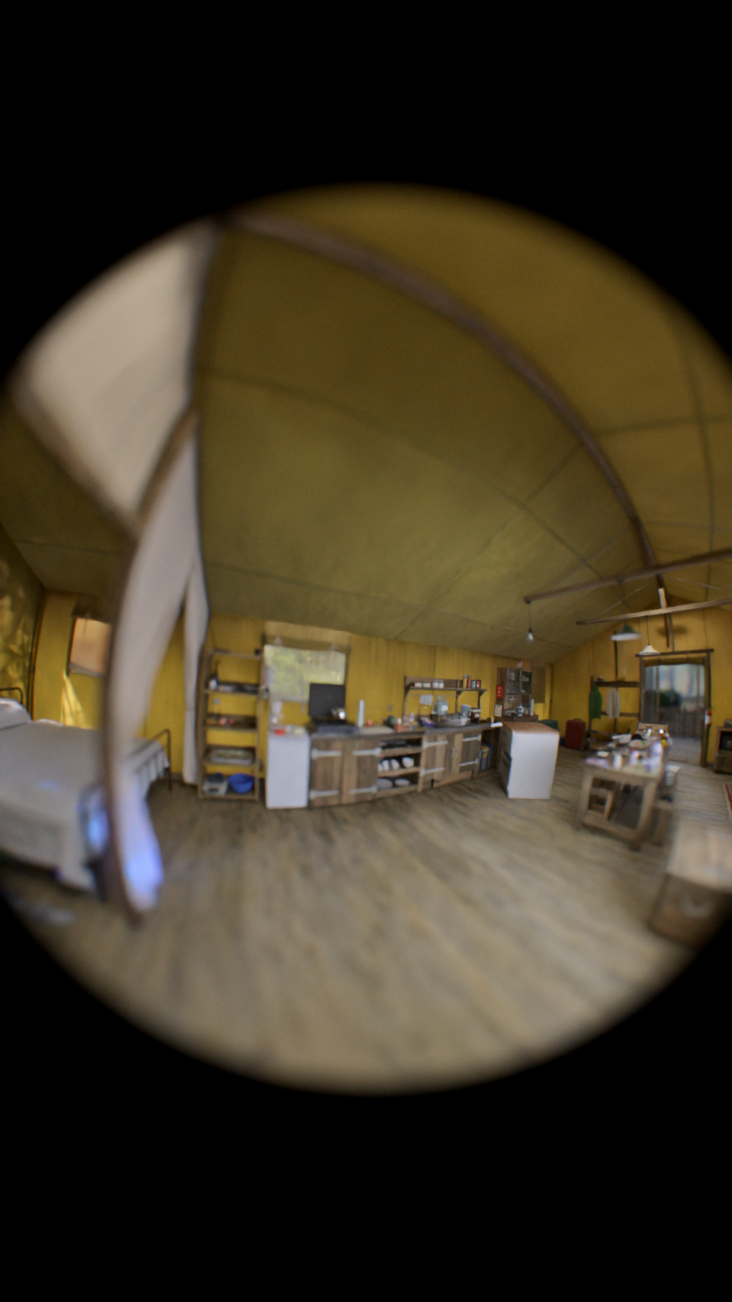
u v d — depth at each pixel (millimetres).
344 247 387
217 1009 346
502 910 1039
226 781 2357
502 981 555
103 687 746
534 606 3283
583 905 892
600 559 2478
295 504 1709
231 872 1241
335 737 2563
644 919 584
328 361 938
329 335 817
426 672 3981
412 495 1760
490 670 4669
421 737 3109
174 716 2397
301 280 550
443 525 2039
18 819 453
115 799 715
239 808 2107
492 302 607
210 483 1446
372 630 3485
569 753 4368
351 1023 407
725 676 2175
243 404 1052
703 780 1826
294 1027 357
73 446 328
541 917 907
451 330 810
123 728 885
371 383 1063
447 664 4187
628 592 3190
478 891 1249
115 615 796
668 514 1479
